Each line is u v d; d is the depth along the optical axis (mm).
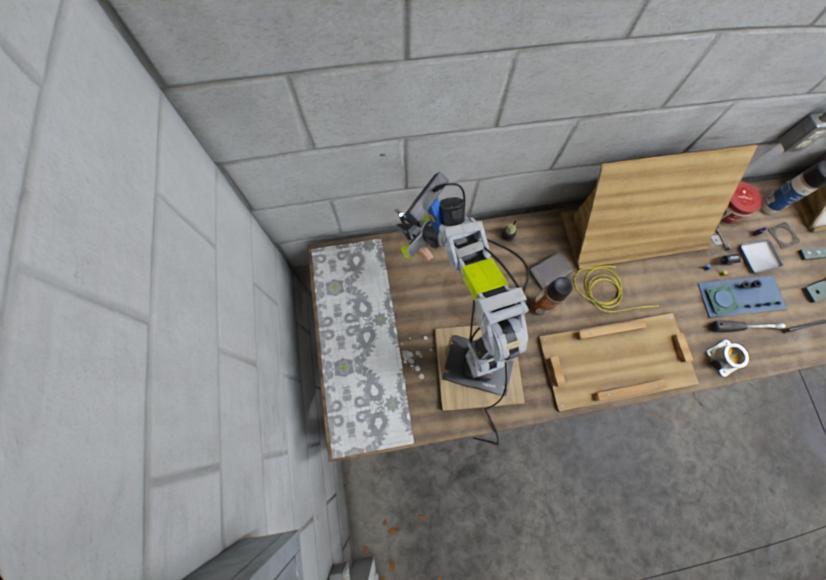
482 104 817
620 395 1072
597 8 649
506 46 691
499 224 1267
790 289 1224
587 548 1747
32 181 369
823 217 1260
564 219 1266
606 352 1132
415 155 939
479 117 853
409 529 1753
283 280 1273
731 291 1203
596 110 894
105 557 381
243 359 839
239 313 850
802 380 2016
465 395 1081
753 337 1170
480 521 1772
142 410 478
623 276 1222
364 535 1741
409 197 1113
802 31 760
